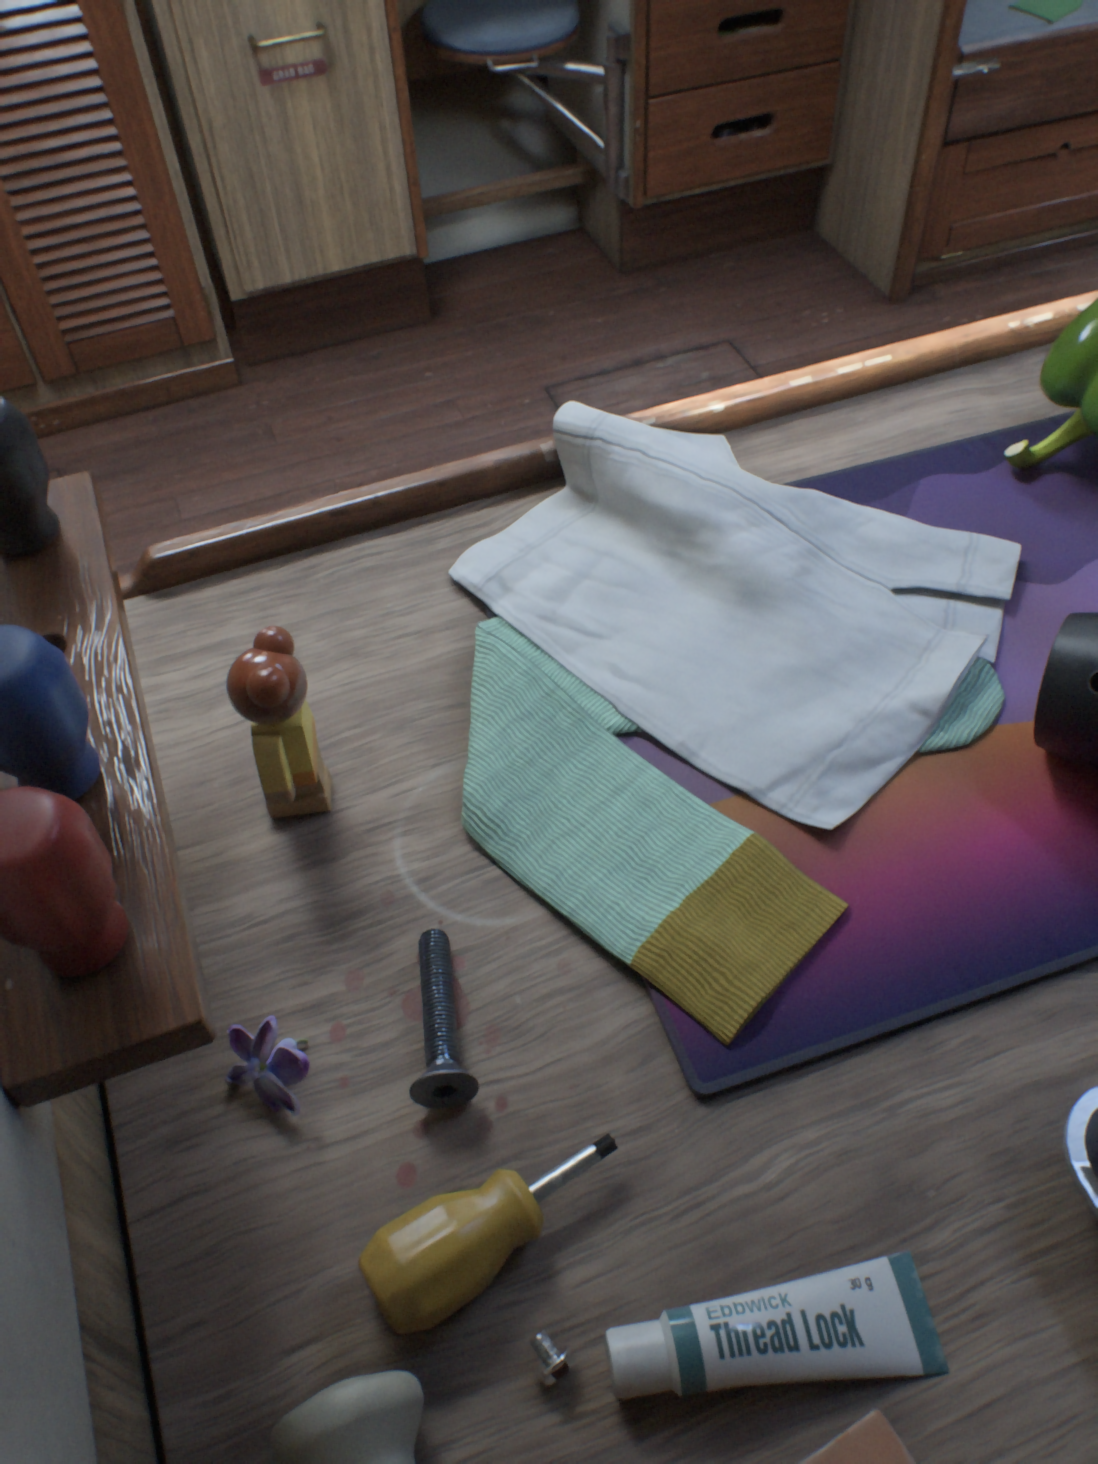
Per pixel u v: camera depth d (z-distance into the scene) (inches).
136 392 84.48
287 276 82.08
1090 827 18.24
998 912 17.36
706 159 87.28
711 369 86.06
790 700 19.86
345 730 20.34
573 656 20.71
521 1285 14.51
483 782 18.79
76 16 66.01
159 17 68.18
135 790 13.78
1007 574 21.39
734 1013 16.27
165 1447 13.50
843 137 90.14
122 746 14.21
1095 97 83.92
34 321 77.86
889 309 90.21
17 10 65.12
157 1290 14.63
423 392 85.68
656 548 22.34
